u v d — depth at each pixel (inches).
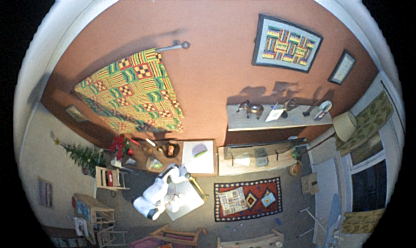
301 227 44.25
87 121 39.28
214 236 53.20
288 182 67.55
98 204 48.41
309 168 69.48
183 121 43.38
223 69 24.14
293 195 61.32
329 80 20.61
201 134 53.51
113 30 12.09
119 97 25.24
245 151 48.82
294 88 27.38
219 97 32.36
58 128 35.23
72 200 30.61
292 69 21.09
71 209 25.48
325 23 8.15
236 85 28.31
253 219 57.49
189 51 20.03
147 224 56.91
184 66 23.20
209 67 23.69
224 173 61.00
